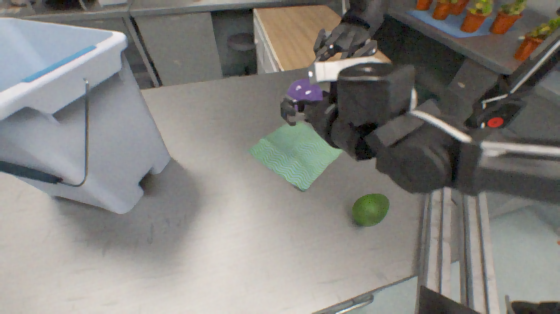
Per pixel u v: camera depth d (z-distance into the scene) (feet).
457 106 4.416
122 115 1.504
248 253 1.584
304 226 1.722
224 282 1.461
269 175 2.043
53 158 1.179
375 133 0.760
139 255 1.566
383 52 8.732
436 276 1.400
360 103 0.783
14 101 0.909
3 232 1.663
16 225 1.700
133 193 1.771
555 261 4.479
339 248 1.615
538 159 0.522
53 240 1.628
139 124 1.666
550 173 0.498
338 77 0.803
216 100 2.812
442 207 1.712
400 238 1.669
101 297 1.398
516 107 1.590
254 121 2.549
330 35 1.575
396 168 0.765
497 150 0.583
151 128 1.797
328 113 1.022
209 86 3.025
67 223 1.715
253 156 2.194
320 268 1.524
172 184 1.964
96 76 1.200
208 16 5.686
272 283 1.460
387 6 1.479
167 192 1.909
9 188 1.917
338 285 1.457
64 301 1.382
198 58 6.349
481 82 3.926
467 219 1.653
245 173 2.054
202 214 1.778
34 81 0.985
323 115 1.050
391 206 1.847
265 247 1.613
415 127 0.749
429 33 4.588
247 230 1.695
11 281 1.451
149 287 1.437
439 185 0.673
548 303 0.829
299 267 1.527
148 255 1.567
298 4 6.507
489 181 0.595
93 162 1.380
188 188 1.939
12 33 1.544
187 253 1.579
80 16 4.945
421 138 0.696
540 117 3.287
